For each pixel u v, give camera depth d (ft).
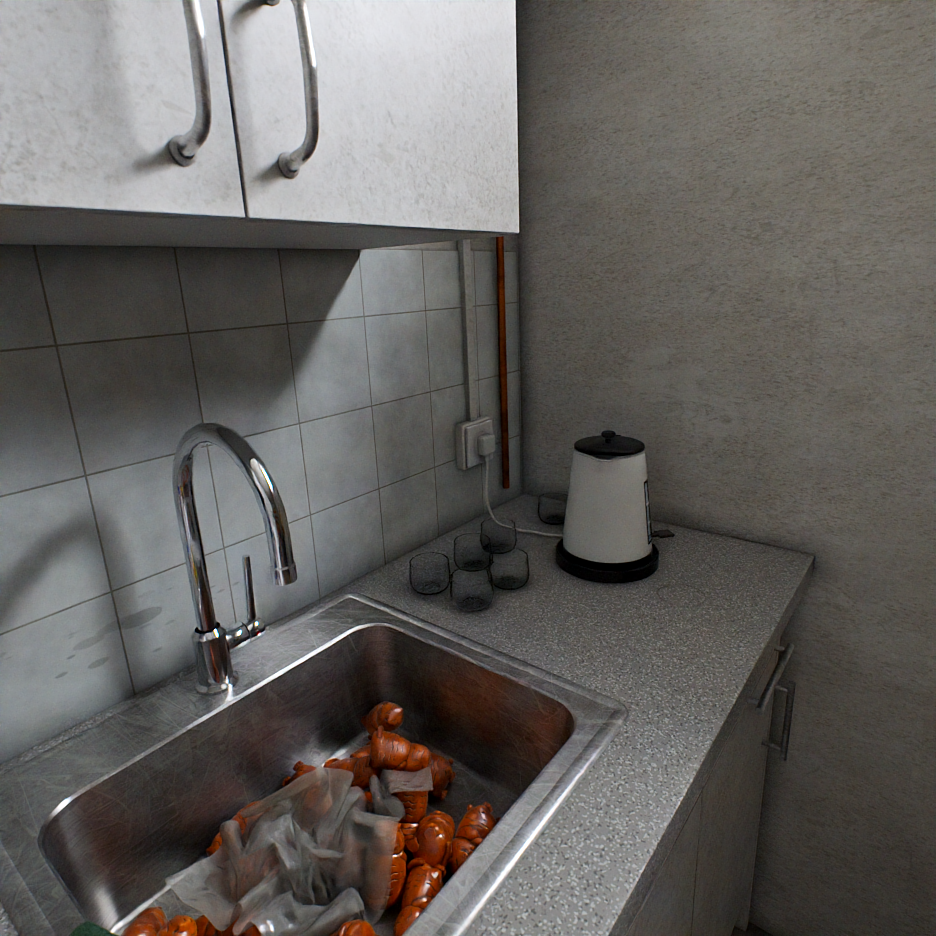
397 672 3.043
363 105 1.877
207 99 1.371
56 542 2.283
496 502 4.546
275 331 2.880
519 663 2.657
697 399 3.804
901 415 3.165
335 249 3.081
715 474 3.848
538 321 4.378
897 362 3.120
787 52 3.089
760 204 3.329
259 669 2.702
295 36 1.667
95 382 2.308
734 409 3.679
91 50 1.303
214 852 2.350
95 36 1.305
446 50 2.118
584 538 3.372
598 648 2.762
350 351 3.252
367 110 1.891
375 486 3.541
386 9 1.893
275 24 1.617
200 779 2.421
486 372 4.220
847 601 3.547
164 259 2.439
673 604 3.102
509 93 2.420
